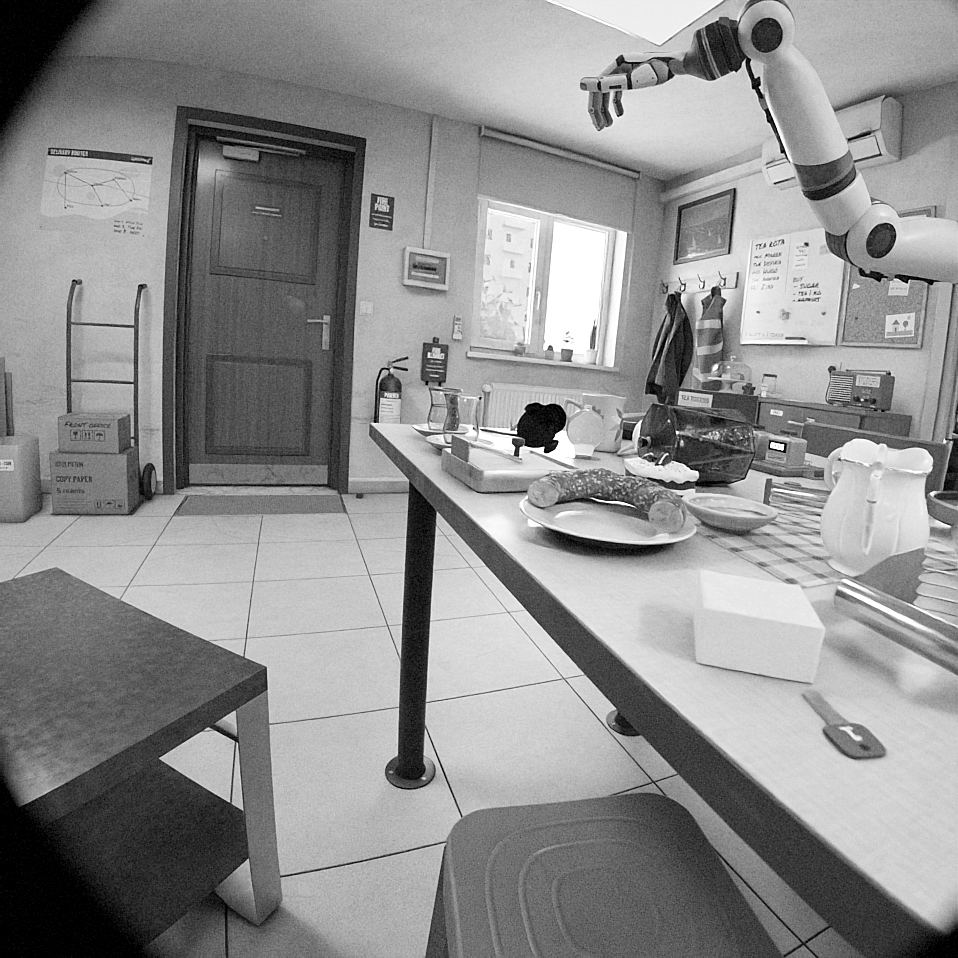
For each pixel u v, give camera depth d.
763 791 0.189
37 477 2.438
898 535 0.394
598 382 4.185
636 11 2.115
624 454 0.960
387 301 3.422
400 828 1.019
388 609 1.961
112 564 2.016
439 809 1.081
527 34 2.390
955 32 1.798
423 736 1.161
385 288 3.404
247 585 2.016
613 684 0.281
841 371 2.575
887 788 0.188
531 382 3.942
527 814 0.557
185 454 3.207
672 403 3.901
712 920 0.440
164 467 3.011
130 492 2.625
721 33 0.584
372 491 3.568
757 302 3.307
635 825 0.552
